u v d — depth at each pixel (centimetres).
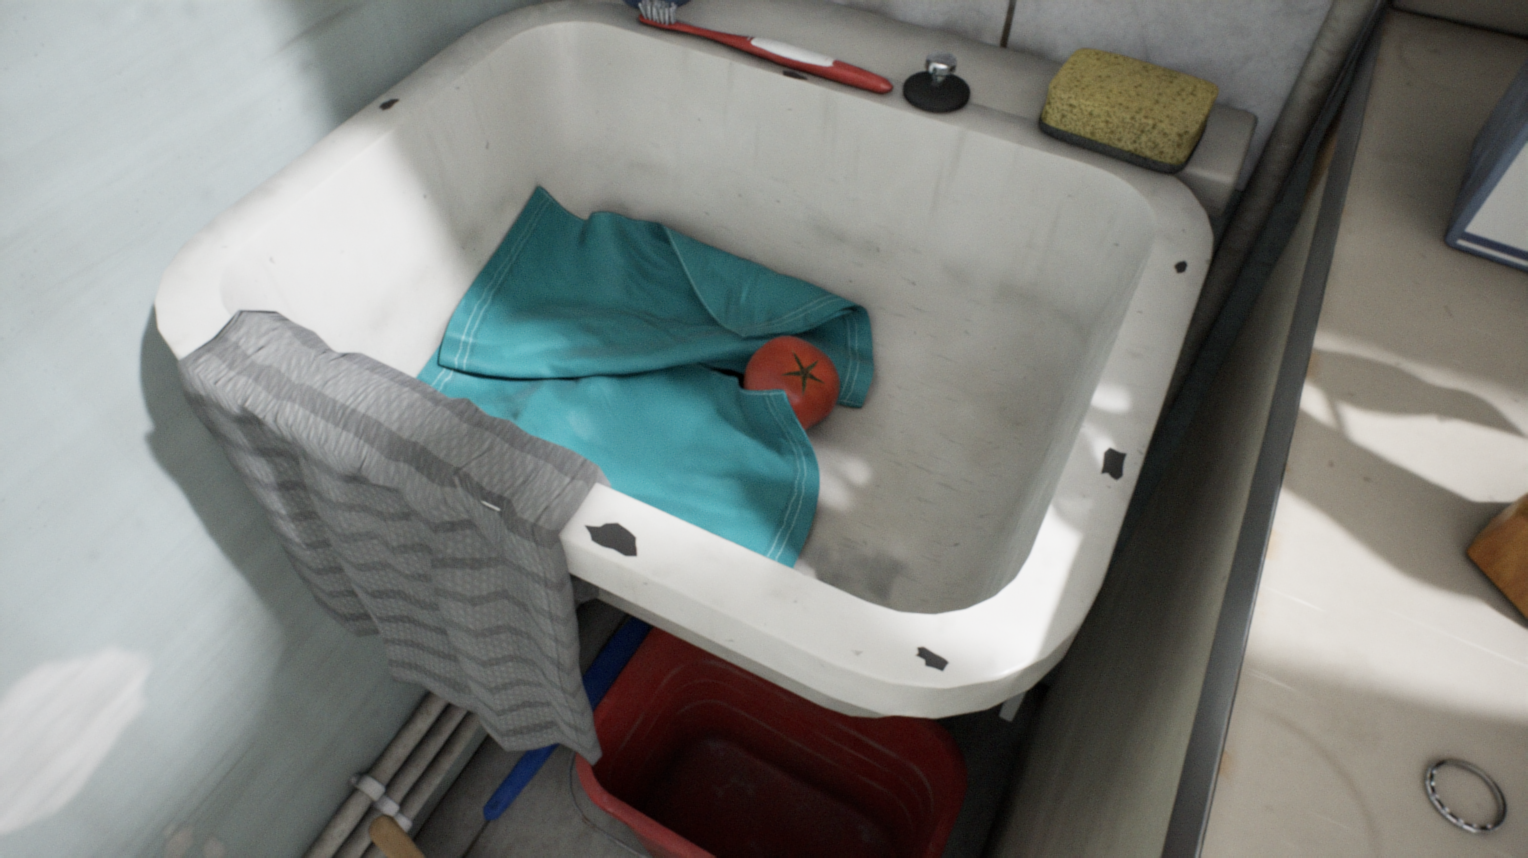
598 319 71.9
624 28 69.0
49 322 52.3
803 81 65.1
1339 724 29.3
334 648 85.3
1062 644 40.2
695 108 70.1
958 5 67.9
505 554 44.4
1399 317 40.3
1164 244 55.3
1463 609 31.8
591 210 78.6
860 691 39.9
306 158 59.0
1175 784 33.8
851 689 40.0
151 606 65.5
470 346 69.5
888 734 100.2
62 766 63.7
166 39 52.5
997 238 65.6
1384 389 37.8
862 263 71.7
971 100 64.1
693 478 65.3
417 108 62.4
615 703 97.4
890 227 68.8
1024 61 67.1
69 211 51.2
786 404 62.4
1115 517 43.6
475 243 70.4
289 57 59.7
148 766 70.5
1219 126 62.6
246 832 83.5
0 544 54.4
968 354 71.4
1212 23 61.4
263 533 72.4
